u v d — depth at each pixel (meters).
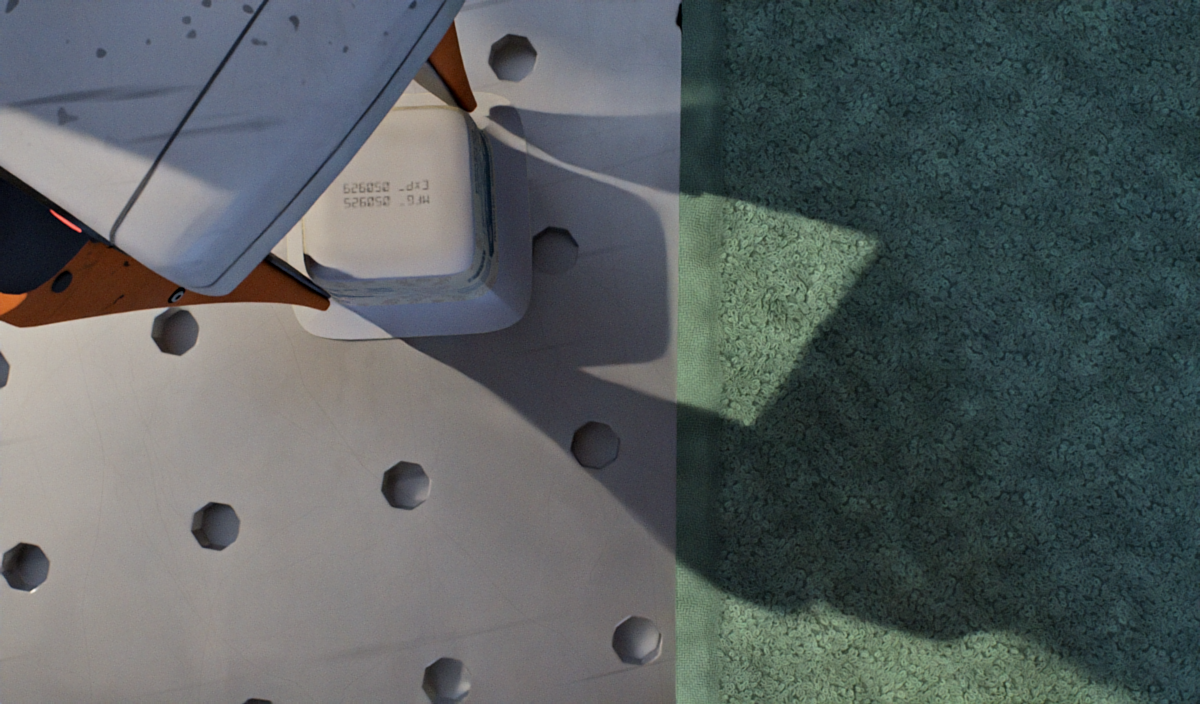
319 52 0.195
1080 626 0.467
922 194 0.471
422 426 0.473
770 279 0.470
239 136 0.194
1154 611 0.467
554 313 0.474
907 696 0.467
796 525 0.468
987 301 0.470
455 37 0.412
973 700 0.467
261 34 0.194
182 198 0.194
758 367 0.469
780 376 0.469
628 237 0.475
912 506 0.468
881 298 0.470
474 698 0.471
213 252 0.197
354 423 0.473
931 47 0.472
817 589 0.468
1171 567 0.468
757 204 0.471
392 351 0.474
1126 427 0.469
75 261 0.324
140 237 0.194
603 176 0.475
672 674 0.471
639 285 0.474
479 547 0.472
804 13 0.473
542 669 0.471
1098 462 0.469
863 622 0.467
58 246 0.302
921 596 0.467
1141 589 0.468
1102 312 0.470
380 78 0.200
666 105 0.476
